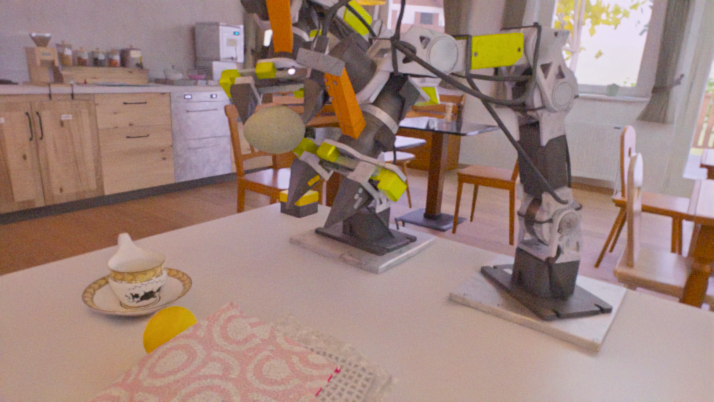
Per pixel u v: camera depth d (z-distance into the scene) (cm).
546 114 65.0
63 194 334.7
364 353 61.5
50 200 328.7
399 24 54.1
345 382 50.0
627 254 177.4
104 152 351.4
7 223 316.8
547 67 62.6
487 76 58.7
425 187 474.5
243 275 82.1
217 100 421.7
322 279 82.1
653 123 446.8
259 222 109.6
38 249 279.7
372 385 50.1
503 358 61.9
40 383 52.9
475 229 354.9
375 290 79.0
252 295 75.2
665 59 425.4
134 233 312.5
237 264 86.4
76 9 371.9
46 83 320.9
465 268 89.7
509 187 314.6
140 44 418.0
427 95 58.7
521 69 67.3
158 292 69.4
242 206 293.7
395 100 56.7
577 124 476.9
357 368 51.5
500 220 379.8
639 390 56.9
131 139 365.9
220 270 83.6
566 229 71.3
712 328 72.2
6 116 297.6
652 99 437.7
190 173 414.9
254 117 56.4
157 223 333.4
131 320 66.4
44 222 324.3
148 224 330.6
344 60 52.8
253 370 48.0
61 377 54.0
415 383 56.1
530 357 62.4
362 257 88.6
